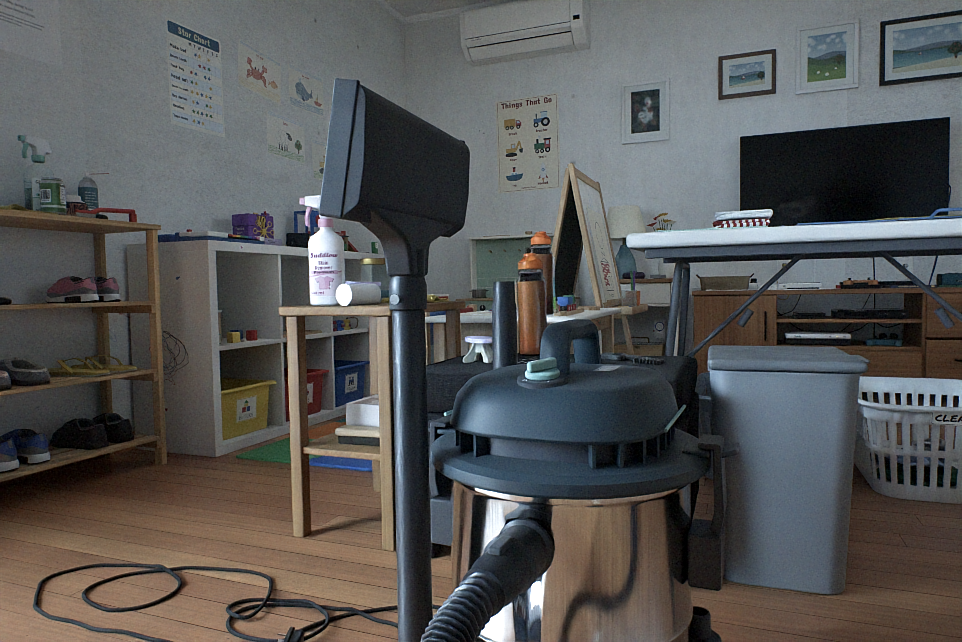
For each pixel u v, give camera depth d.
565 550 0.674
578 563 0.673
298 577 1.331
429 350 2.088
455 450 0.762
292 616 1.171
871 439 1.779
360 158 0.597
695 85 3.780
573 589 0.675
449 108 4.356
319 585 1.293
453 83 4.336
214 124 2.838
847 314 3.179
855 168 3.386
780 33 3.604
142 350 2.414
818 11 3.531
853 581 1.271
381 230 0.678
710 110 3.757
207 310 2.290
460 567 0.760
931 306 3.020
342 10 3.754
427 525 0.741
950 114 3.336
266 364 2.672
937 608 1.161
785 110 3.614
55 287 2.048
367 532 1.571
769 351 1.364
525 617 0.690
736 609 1.169
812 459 1.200
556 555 0.676
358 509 1.737
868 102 3.467
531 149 4.160
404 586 0.736
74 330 2.244
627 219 3.676
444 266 4.429
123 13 2.420
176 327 2.347
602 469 0.672
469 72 4.290
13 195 2.054
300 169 3.397
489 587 0.567
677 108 3.823
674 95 3.826
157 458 2.230
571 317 1.809
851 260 3.533
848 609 1.163
